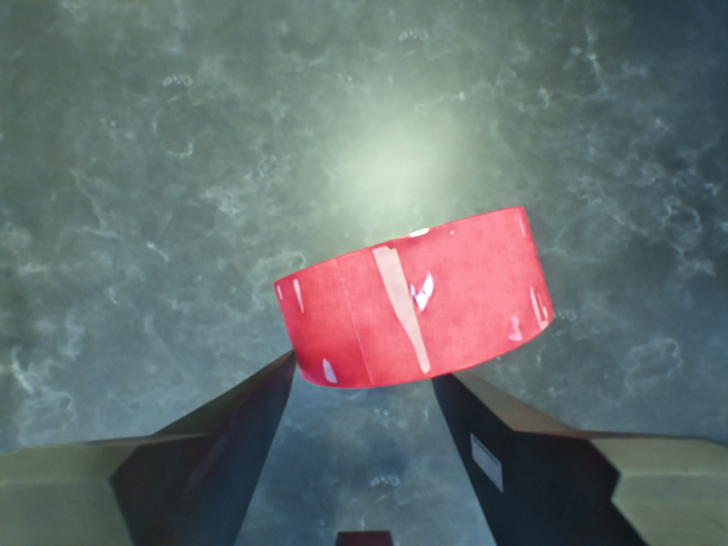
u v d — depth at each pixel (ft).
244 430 0.255
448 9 0.728
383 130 0.731
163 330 0.734
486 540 0.746
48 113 0.726
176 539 0.178
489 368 0.740
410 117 0.731
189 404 0.737
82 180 0.729
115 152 0.728
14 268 0.730
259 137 0.730
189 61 0.726
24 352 0.733
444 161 0.733
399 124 0.731
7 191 0.728
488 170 0.734
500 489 0.229
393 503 0.743
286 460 0.740
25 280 0.731
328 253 0.734
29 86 0.725
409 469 0.742
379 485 0.742
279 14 0.726
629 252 0.739
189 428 0.218
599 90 0.733
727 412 0.745
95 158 0.728
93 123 0.727
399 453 0.742
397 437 0.741
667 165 0.736
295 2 0.726
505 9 0.729
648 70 0.733
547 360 0.741
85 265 0.731
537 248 0.737
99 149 0.728
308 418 0.739
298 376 0.738
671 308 0.741
